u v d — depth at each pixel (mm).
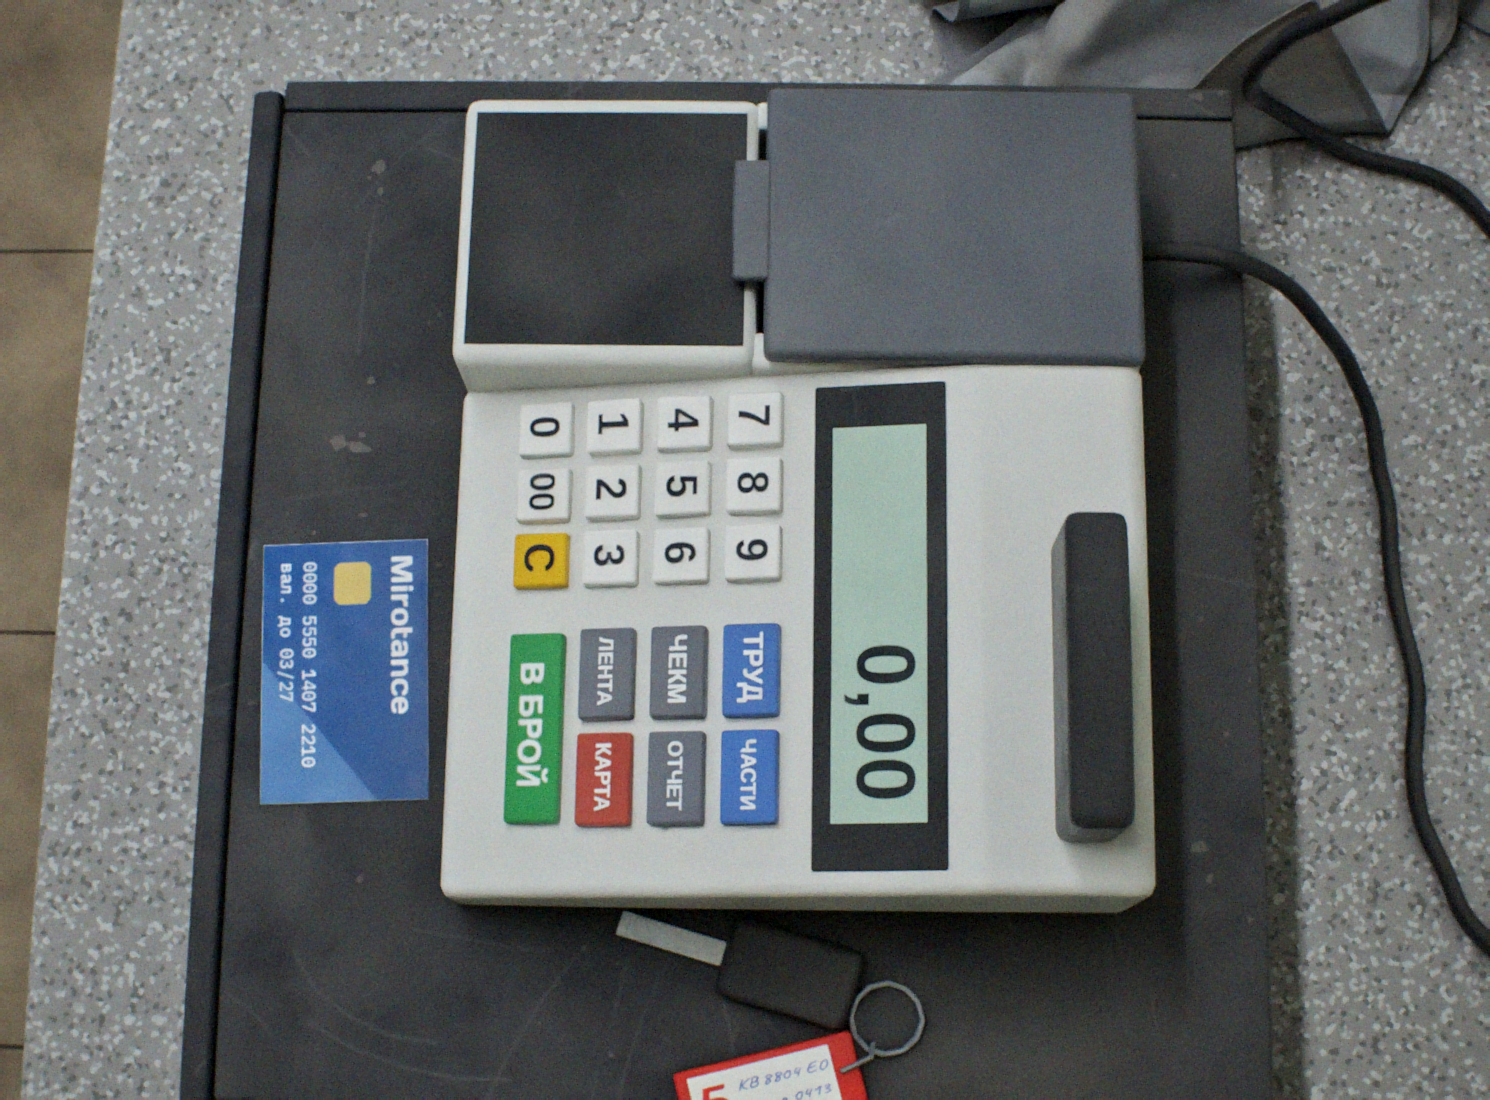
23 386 1785
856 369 670
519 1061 672
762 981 669
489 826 657
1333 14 676
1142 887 624
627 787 647
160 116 854
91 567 809
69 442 1773
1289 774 789
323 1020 675
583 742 653
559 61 859
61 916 777
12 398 1783
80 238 1817
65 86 1852
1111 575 608
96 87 1852
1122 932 681
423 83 753
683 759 646
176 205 845
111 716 795
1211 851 687
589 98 751
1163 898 684
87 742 793
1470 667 798
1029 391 659
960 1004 676
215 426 822
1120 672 602
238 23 864
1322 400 823
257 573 710
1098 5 812
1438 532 811
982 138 675
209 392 826
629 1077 671
